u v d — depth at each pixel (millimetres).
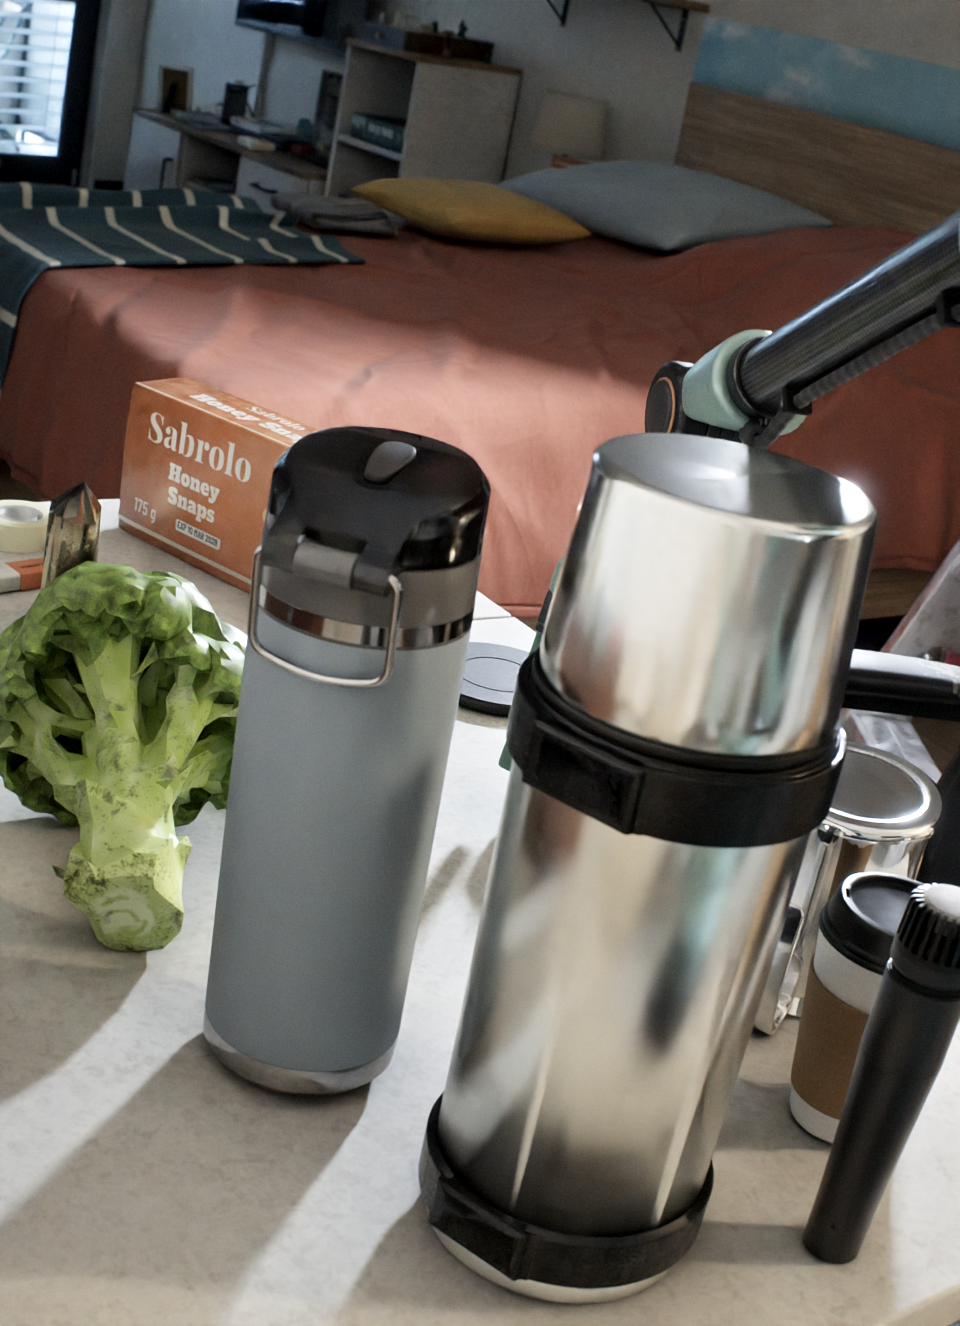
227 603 1118
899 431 2767
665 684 487
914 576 2933
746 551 472
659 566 480
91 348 2373
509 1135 555
